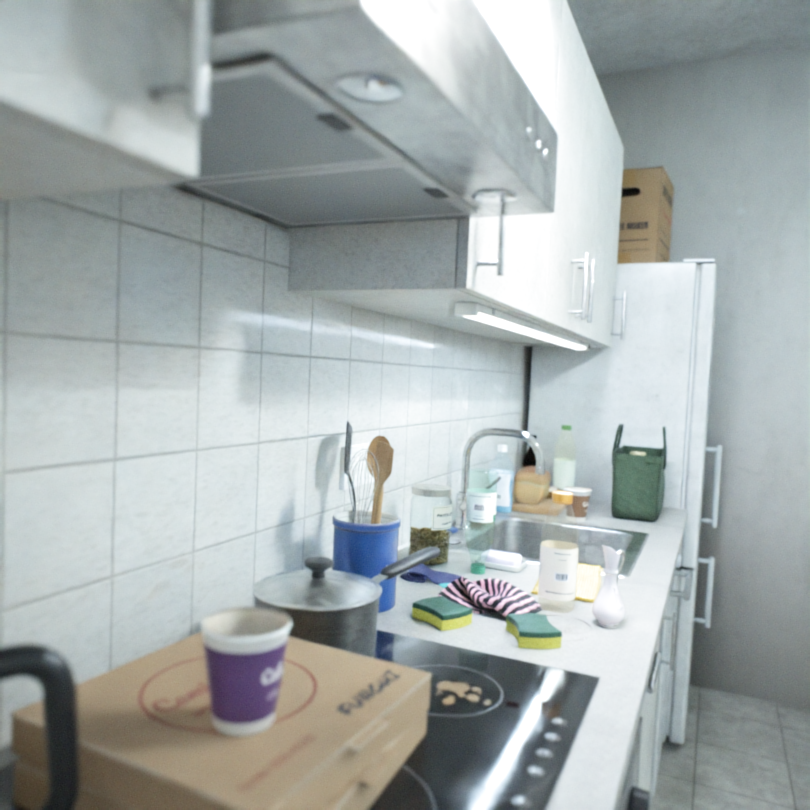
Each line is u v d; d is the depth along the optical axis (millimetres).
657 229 2550
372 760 673
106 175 509
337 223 1127
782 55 2872
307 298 1249
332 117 638
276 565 1214
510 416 2533
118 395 869
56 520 798
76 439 816
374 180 845
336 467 1385
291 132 688
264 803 537
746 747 2577
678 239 3060
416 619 1205
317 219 1075
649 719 1812
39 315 761
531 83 1321
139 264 886
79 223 800
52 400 783
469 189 890
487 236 1137
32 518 769
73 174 510
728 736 2653
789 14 2597
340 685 746
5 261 721
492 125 717
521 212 999
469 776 725
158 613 958
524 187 869
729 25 2697
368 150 733
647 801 836
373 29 488
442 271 1075
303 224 1117
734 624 3015
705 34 2774
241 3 496
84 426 825
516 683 954
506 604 1221
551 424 2652
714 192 2995
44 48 392
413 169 795
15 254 730
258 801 539
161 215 915
